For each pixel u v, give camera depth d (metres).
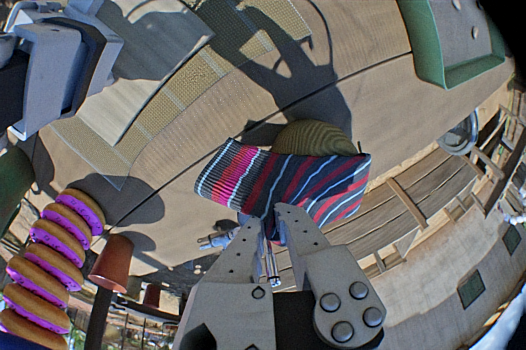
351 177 0.118
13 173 0.123
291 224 0.088
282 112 0.162
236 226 0.279
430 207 0.776
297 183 0.117
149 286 2.432
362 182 0.119
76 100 0.062
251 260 0.073
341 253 0.052
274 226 0.112
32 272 0.093
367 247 0.993
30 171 0.163
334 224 1.275
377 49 0.102
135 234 0.290
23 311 0.057
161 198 0.232
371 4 0.067
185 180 0.214
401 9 0.053
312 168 0.117
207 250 0.327
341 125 0.168
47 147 0.155
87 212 0.205
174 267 1.961
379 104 0.145
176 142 0.178
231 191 0.107
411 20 0.054
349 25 0.092
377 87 0.132
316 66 0.127
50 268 0.121
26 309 0.062
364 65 0.118
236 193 0.106
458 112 0.117
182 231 0.284
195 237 0.297
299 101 0.156
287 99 0.152
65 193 0.188
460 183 0.616
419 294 1.837
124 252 0.274
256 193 0.108
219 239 0.252
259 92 0.147
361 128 0.169
